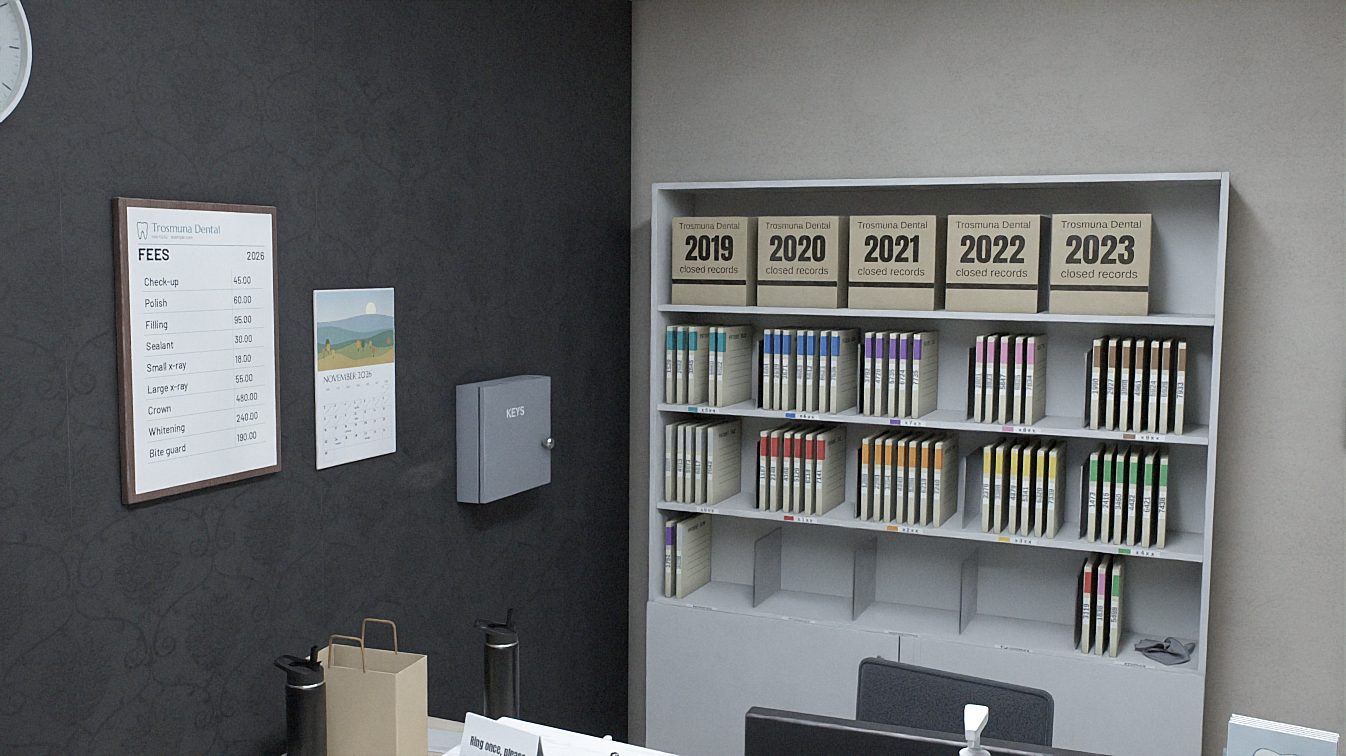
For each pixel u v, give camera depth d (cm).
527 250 343.7
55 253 204.8
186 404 229.8
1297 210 323.0
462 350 316.3
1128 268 314.7
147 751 227.4
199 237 230.9
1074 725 324.5
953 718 261.5
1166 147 334.8
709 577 395.8
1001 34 350.3
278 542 256.9
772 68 378.9
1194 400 335.2
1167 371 313.8
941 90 358.4
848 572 379.5
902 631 345.2
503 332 334.1
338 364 270.9
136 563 223.1
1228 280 331.1
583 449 379.5
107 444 216.1
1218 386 305.7
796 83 376.1
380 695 237.1
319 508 268.3
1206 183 318.0
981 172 355.5
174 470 227.8
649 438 406.1
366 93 276.7
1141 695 317.0
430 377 304.0
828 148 373.6
